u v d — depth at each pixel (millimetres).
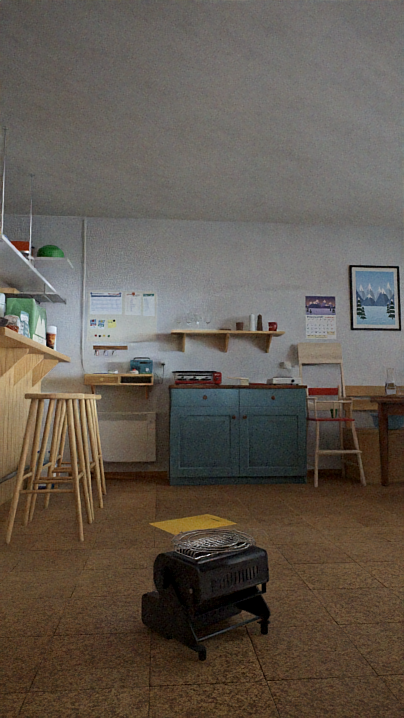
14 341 2952
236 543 1541
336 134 3274
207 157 3585
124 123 3144
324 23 2308
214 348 4748
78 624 1623
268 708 1182
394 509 3325
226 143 3389
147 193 4212
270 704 1198
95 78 2704
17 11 2237
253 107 2971
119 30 2352
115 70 2638
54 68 2622
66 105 2952
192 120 3110
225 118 3088
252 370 4761
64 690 1256
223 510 3291
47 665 1373
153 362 4688
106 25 2321
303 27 2332
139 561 2255
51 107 2972
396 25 2320
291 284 4868
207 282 4798
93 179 3945
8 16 2266
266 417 4329
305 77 2694
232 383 4734
